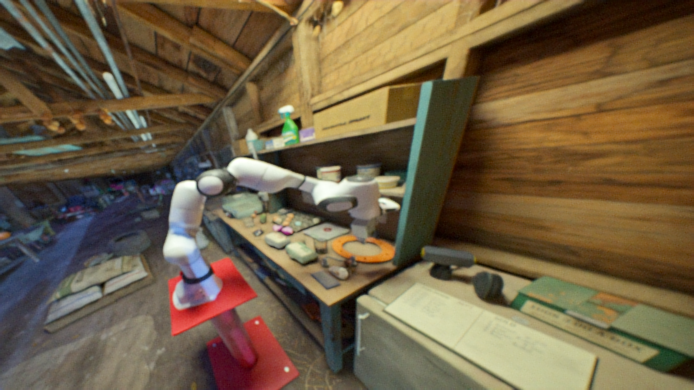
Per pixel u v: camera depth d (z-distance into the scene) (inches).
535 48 17.84
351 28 29.70
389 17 25.46
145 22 42.93
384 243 33.97
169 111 106.72
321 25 33.35
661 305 16.46
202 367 43.30
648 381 13.22
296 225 47.49
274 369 39.74
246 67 52.16
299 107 42.06
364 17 27.72
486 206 25.36
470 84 19.09
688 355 12.23
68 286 69.75
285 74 45.27
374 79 27.44
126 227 180.48
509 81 19.75
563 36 16.54
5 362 55.15
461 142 24.81
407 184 22.24
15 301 87.36
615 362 14.42
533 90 18.82
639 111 15.30
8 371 52.01
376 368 27.74
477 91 21.82
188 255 21.92
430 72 24.44
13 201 271.35
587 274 20.42
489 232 26.24
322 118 29.17
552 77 17.71
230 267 35.12
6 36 31.53
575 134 18.00
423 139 19.33
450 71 20.92
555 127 18.71
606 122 16.57
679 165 14.92
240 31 44.40
